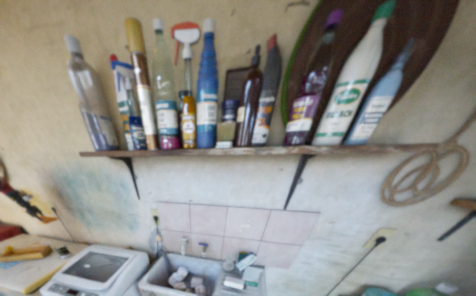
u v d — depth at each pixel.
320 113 0.533
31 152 1.056
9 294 1.117
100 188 1.086
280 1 0.461
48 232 1.648
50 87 0.774
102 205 1.183
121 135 0.824
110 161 0.936
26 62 0.735
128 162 0.893
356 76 0.421
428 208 0.664
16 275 1.056
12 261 1.178
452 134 0.526
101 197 1.135
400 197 0.667
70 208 1.307
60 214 1.388
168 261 1.249
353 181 0.677
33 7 0.613
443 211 0.657
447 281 0.832
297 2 0.454
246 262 1.002
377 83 0.427
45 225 1.579
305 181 0.726
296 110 0.488
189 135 0.612
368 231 0.785
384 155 0.601
